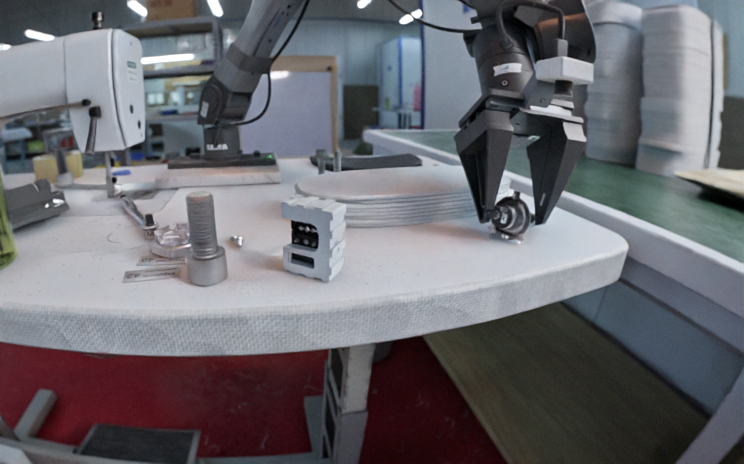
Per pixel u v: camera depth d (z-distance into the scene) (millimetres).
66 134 2320
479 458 640
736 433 91
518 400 623
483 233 303
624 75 530
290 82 1934
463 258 257
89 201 456
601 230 276
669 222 246
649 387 499
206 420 850
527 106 259
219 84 537
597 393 559
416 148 824
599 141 613
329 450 530
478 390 686
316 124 2022
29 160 6318
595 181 435
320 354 1138
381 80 7126
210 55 6999
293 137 2012
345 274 248
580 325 825
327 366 555
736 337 126
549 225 306
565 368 676
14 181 612
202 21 2212
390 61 6543
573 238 268
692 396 419
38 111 379
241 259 278
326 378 562
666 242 213
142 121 488
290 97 1954
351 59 7248
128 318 201
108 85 389
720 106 383
